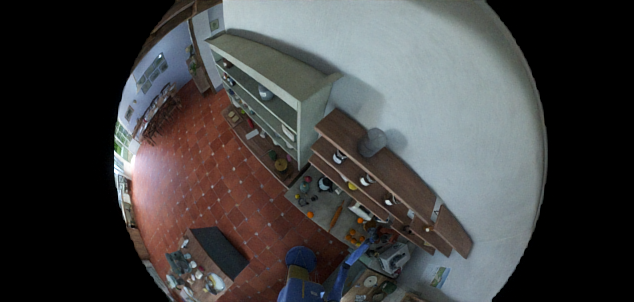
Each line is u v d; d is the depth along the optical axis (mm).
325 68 649
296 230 2087
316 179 1623
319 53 589
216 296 553
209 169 2045
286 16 462
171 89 1583
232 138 2420
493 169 313
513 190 193
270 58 641
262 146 1620
